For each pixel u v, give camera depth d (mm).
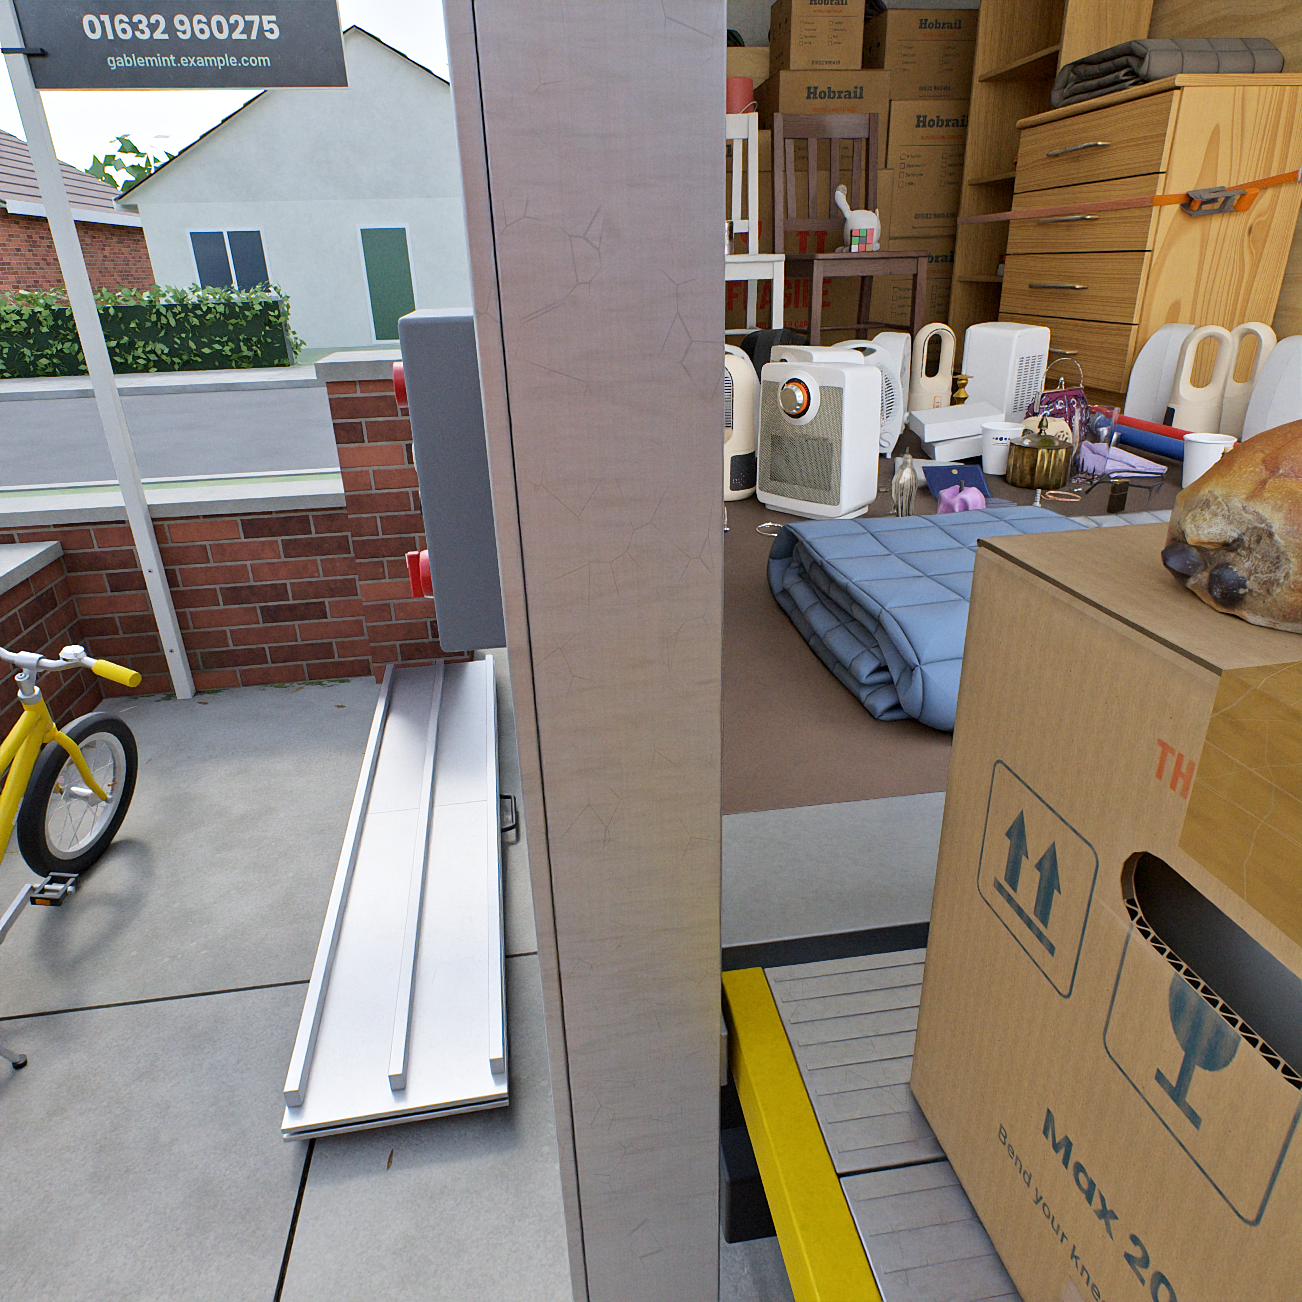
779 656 1079
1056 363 2720
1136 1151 312
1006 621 362
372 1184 1406
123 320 13025
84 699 2927
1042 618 337
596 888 478
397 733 2622
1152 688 283
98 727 2095
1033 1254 390
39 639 2694
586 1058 526
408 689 2895
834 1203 453
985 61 3272
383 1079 1502
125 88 2372
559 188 344
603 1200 578
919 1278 420
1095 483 1723
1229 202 2218
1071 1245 360
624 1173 570
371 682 3123
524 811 453
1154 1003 296
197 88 2394
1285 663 256
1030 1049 376
